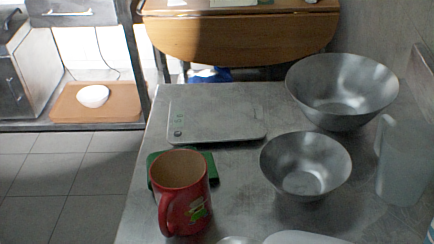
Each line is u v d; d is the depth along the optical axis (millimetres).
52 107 2297
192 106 1019
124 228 776
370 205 804
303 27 1817
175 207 707
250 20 1795
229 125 962
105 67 2630
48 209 1992
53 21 1795
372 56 1503
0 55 1975
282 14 1794
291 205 807
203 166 742
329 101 1040
